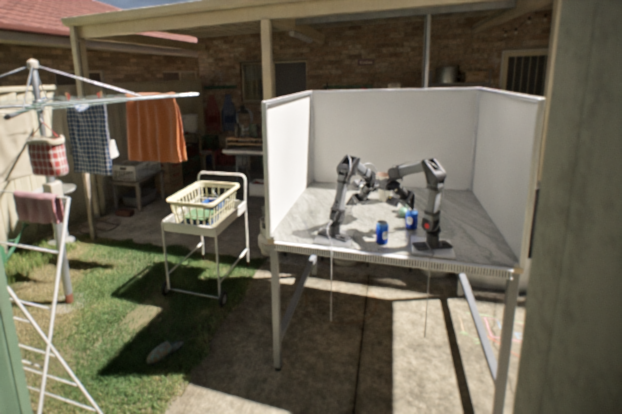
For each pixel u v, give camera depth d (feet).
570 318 1.465
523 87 19.433
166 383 7.101
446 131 8.989
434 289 9.921
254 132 25.105
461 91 8.706
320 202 8.646
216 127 25.769
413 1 10.674
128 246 13.247
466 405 6.425
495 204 7.004
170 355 7.797
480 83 18.903
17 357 3.917
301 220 7.614
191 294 10.162
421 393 6.707
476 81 18.927
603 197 1.271
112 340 8.432
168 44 20.852
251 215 15.875
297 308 9.362
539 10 18.523
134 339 8.344
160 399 6.791
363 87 21.955
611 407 1.166
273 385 7.019
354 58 21.993
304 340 8.203
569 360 1.459
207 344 8.153
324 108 9.902
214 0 12.183
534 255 1.841
